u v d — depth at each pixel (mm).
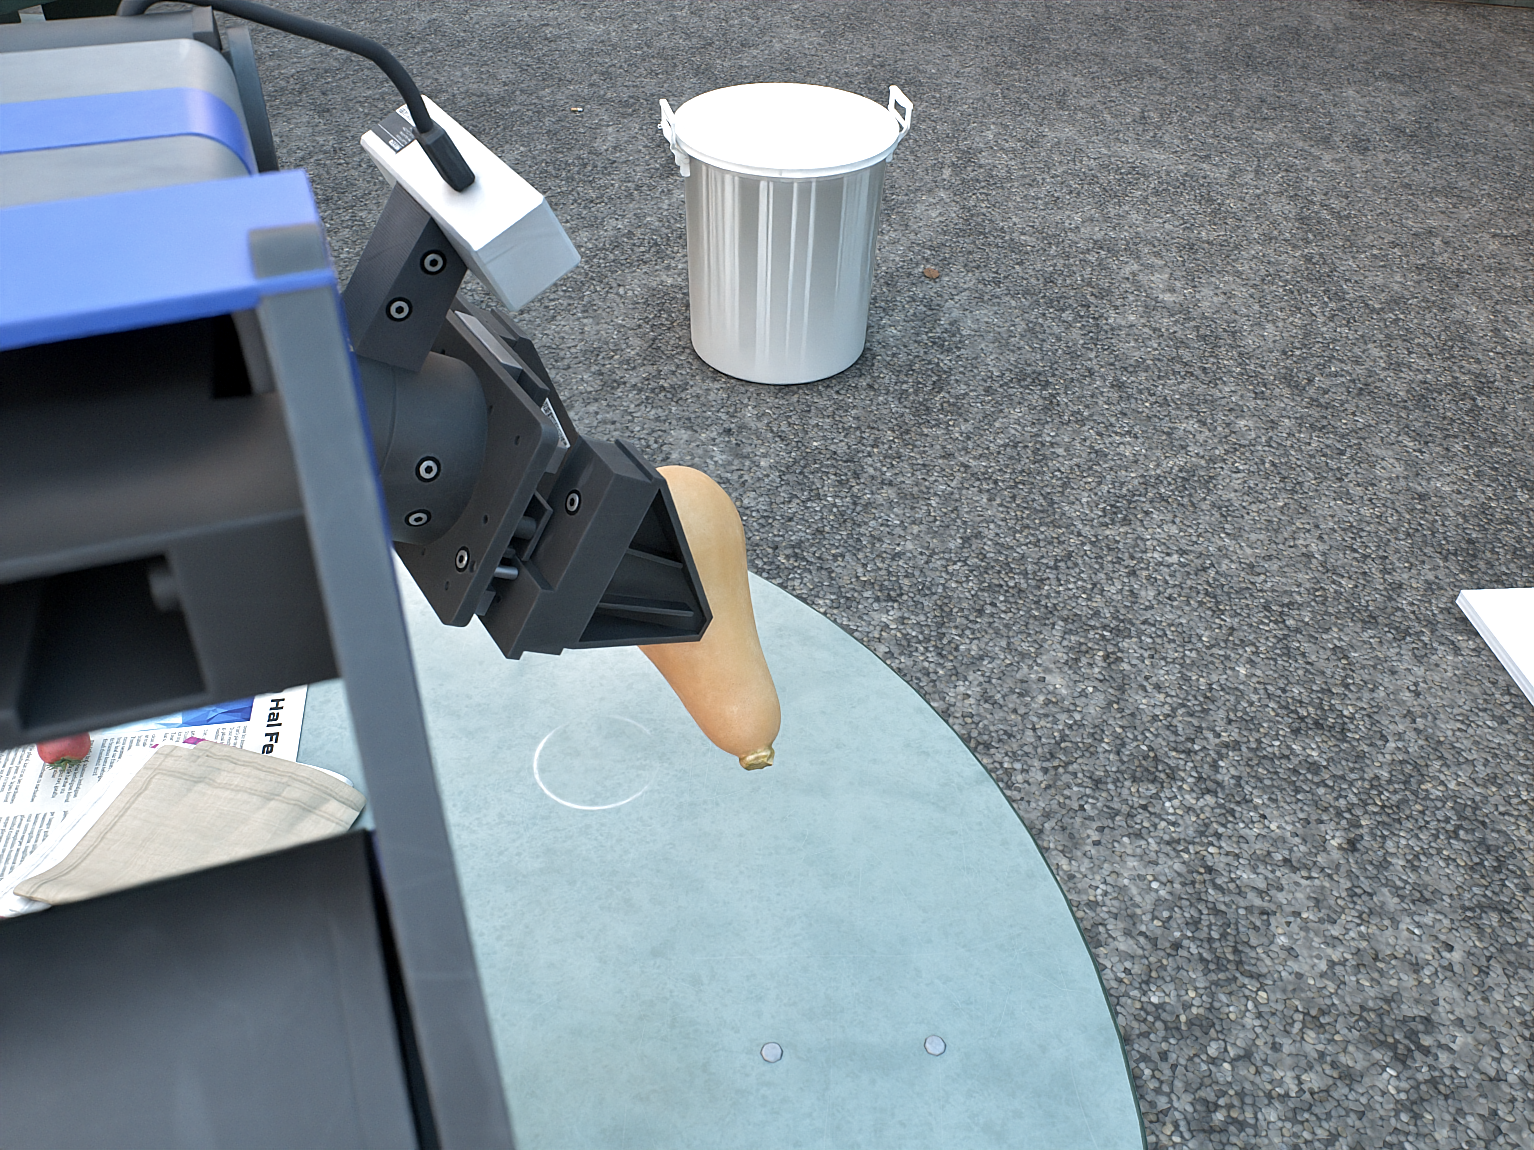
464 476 404
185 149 210
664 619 473
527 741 690
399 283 376
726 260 2699
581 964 587
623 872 626
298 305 112
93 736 683
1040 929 608
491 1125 112
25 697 119
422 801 112
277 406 137
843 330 2828
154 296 109
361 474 113
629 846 638
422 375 397
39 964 119
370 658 112
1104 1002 579
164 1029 113
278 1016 115
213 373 148
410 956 111
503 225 348
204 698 120
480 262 351
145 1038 113
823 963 591
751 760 500
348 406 113
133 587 138
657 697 717
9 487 122
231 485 120
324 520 111
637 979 582
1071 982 587
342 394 113
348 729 693
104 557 111
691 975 584
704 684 492
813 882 625
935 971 589
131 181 192
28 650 123
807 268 2678
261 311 151
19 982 117
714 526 494
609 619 453
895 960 593
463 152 376
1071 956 597
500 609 417
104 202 124
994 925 609
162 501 118
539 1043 557
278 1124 110
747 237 2640
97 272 112
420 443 391
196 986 116
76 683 123
